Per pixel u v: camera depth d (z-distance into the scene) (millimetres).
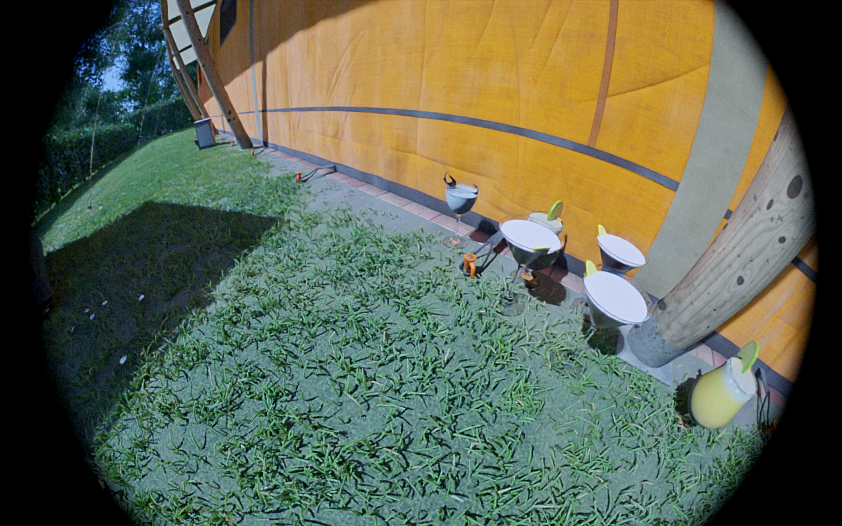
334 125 930
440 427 262
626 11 229
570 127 419
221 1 1488
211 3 1736
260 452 205
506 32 400
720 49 142
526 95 447
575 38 322
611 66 308
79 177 1444
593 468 199
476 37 445
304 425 248
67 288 296
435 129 638
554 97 412
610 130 367
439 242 620
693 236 315
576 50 334
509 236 367
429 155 691
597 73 332
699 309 202
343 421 265
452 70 525
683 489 131
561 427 255
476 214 671
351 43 681
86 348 205
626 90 311
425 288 479
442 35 489
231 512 138
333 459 219
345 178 986
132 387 212
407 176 788
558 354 345
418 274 515
